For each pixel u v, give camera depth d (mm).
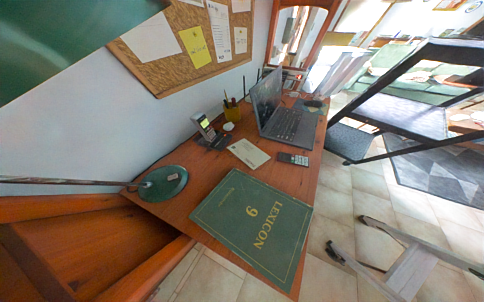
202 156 381
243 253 200
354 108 673
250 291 597
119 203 295
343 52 1186
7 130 146
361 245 731
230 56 418
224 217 236
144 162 341
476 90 664
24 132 157
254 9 412
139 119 271
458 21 2404
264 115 392
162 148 372
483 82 397
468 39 571
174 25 233
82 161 222
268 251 203
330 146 1077
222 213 241
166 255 176
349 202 904
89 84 183
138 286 123
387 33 2877
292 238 216
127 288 118
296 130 457
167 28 225
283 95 705
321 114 566
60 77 159
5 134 146
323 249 714
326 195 936
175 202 285
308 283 620
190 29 260
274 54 707
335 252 672
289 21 683
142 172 332
